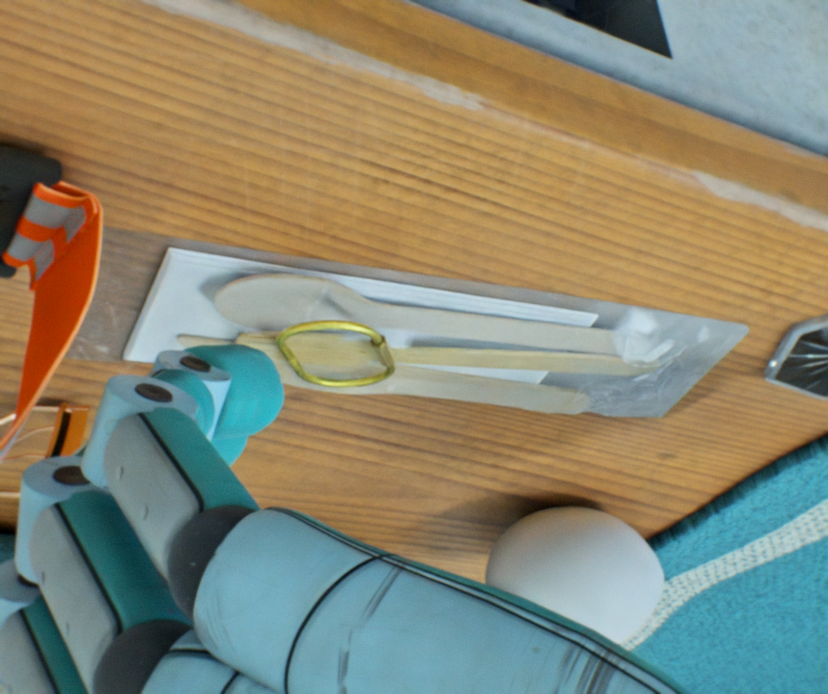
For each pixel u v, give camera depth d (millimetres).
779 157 452
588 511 591
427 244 434
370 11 377
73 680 233
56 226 390
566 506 609
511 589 574
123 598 215
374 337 436
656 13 513
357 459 552
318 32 360
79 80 359
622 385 523
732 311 486
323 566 188
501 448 556
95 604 216
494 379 501
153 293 438
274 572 187
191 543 196
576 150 402
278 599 186
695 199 428
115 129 376
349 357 473
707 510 621
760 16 557
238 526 194
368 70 366
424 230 427
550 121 395
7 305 439
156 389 236
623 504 613
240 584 188
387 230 426
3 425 501
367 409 519
